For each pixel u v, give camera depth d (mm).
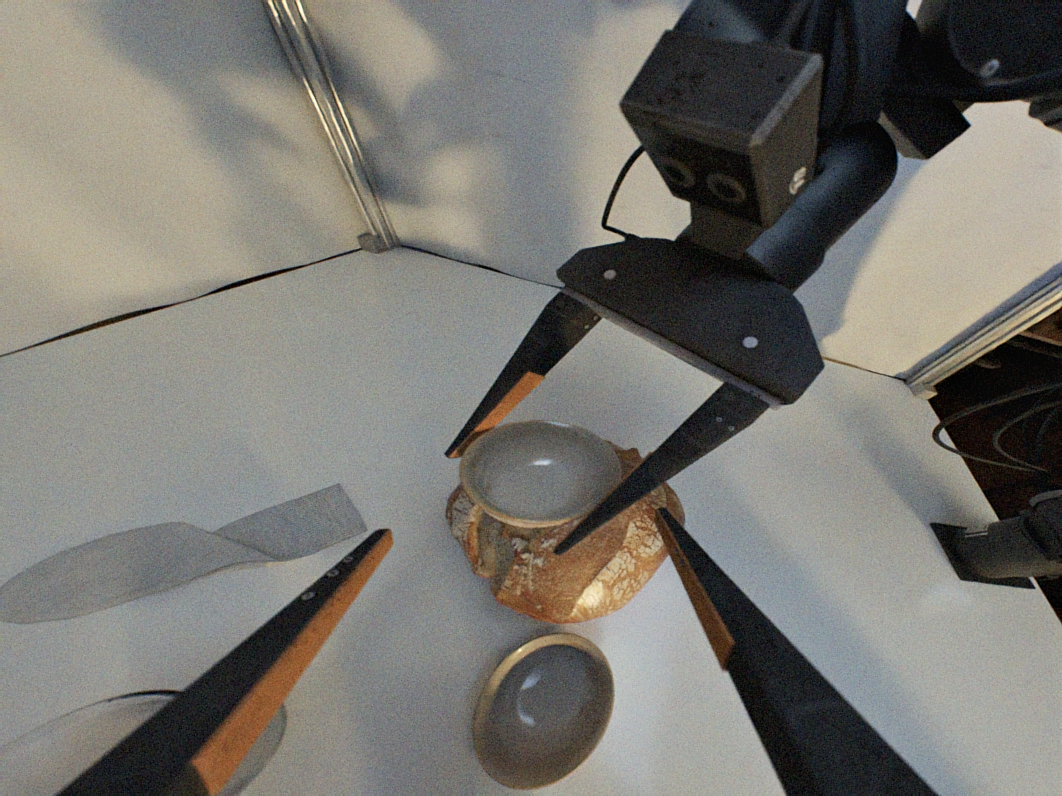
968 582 366
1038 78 98
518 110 441
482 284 609
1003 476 1853
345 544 268
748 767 224
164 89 348
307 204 509
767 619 96
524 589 217
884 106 118
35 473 259
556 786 201
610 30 370
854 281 542
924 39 113
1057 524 314
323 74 437
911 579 354
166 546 238
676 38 76
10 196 297
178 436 302
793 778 66
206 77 371
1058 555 307
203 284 436
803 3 83
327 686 211
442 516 300
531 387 179
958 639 318
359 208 568
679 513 294
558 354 176
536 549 222
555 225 564
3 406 289
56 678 191
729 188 91
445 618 248
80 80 307
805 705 73
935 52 109
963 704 279
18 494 247
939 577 363
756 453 442
